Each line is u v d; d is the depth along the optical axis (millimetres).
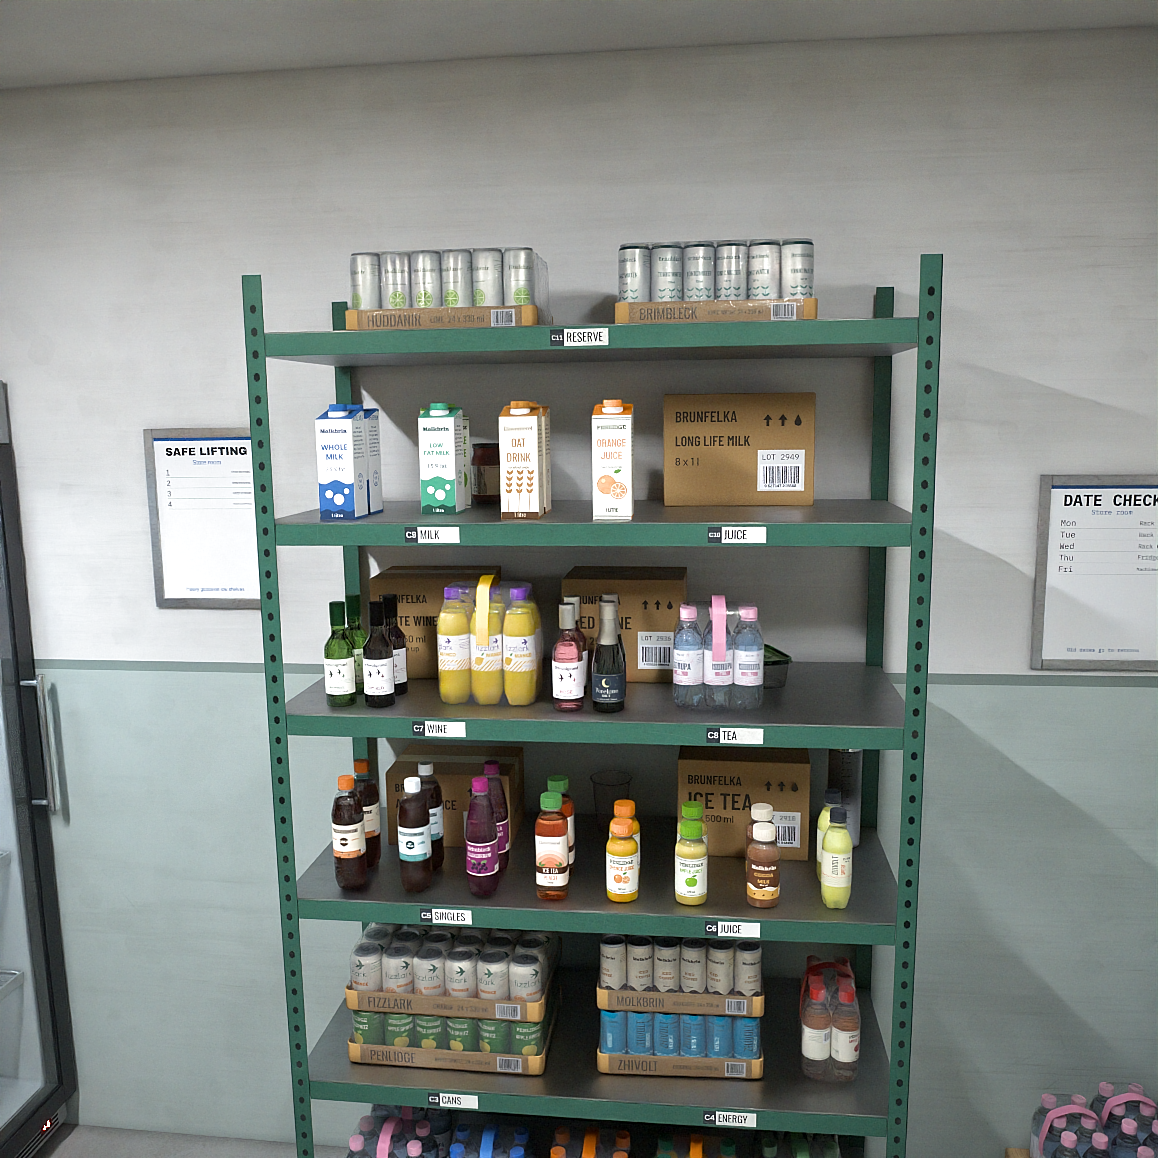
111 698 2561
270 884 2588
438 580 2187
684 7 1954
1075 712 2287
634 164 2220
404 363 2237
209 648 2509
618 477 1871
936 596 2285
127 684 2550
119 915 2654
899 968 1906
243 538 2448
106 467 2469
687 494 2130
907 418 2234
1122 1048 2392
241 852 2584
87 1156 2646
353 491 1934
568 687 1951
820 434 2261
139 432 2446
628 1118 2019
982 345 2193
